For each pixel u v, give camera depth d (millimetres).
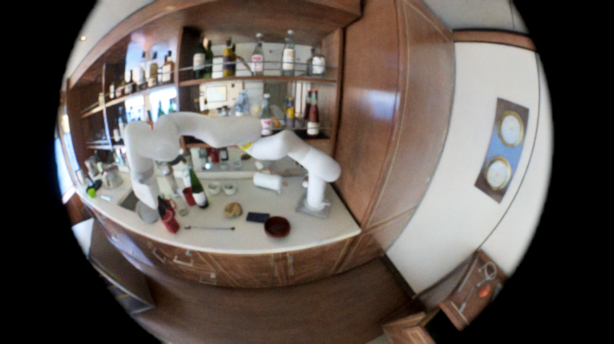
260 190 892
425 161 614
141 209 213
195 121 323
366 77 598
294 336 329
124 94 455
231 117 367
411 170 589
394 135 472
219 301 516
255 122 410
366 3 463
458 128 532
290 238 566
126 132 134
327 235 588
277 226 606
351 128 761
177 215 528
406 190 642
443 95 507
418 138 527
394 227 798
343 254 720
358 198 690
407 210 758
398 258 848
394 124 466
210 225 549
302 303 663
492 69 219
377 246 853
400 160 531
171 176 675
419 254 652
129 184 540
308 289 807
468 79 407
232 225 587
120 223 236
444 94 508
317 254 631
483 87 316
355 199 717
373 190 579
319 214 709
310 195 740
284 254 560
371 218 626
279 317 507
